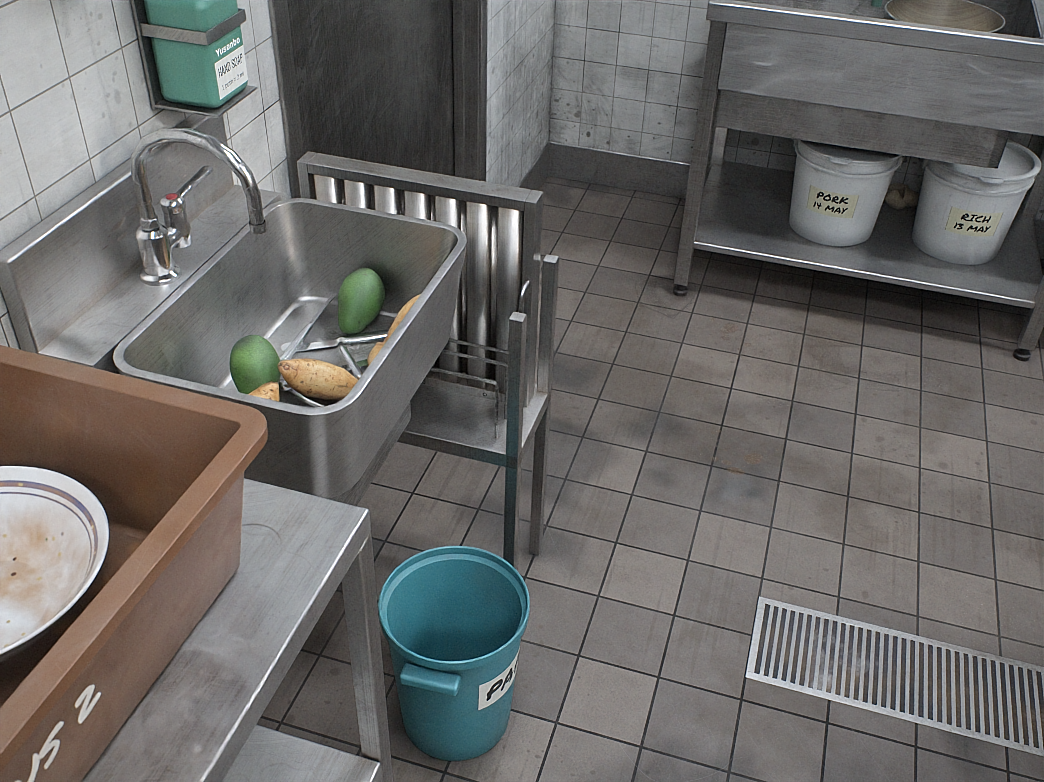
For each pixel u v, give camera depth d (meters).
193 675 0.796
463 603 1.772
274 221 1.460
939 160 2.473
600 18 3.075
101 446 0.865
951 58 2.301
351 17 1.954
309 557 0.894
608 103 3.224
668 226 3.188
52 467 0.898
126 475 0.873
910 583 2.073
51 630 0.819
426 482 2.262
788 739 1.785
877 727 1.809
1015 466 2.360
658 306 2.836
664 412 2.476
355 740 1.759
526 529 2.159
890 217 2.919
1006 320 2.832
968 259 2.714
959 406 2.527
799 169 2.740
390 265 1.481
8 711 0.595
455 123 2.622
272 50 1.582
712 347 2.691
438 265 1.456
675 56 3.074
